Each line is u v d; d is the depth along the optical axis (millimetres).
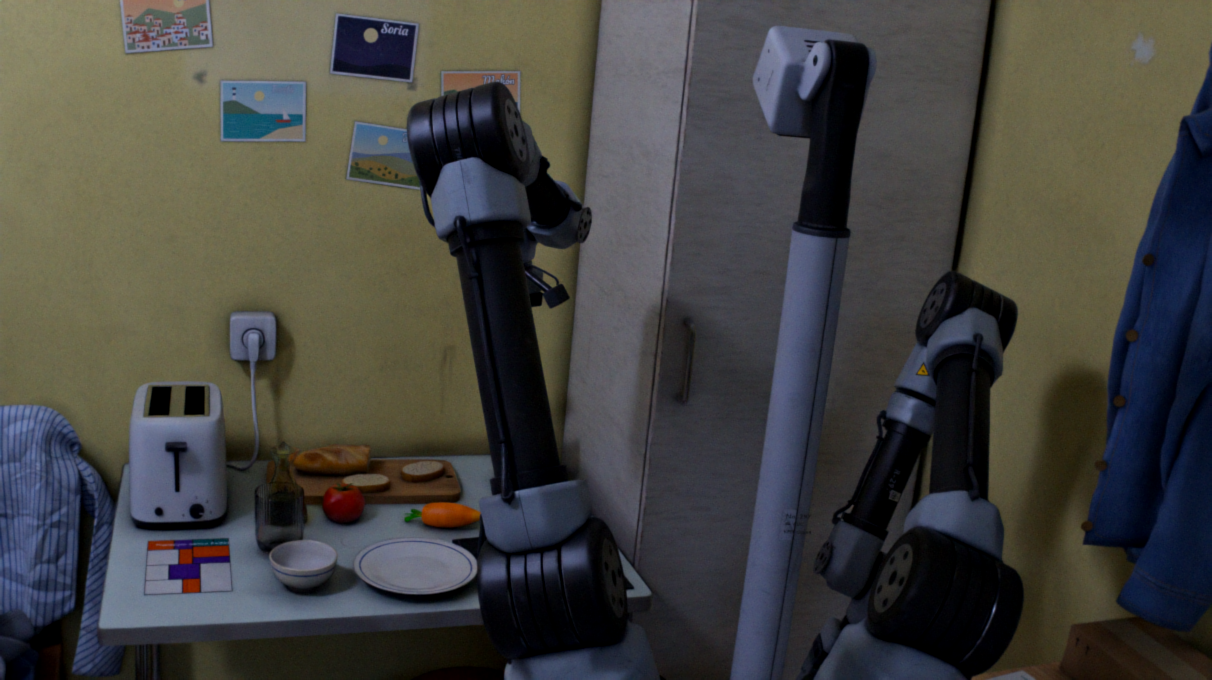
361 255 2079
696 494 1902
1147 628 1456
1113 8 1588
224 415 1892
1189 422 1308
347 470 2014
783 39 1024
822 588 2042
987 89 1872
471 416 2232
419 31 2003
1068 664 1457
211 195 1965
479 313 1137
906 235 1897
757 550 1088
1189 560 1344
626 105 1952
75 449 1928
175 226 1959
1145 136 1537
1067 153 1691
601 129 2075
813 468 1066
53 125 1849
